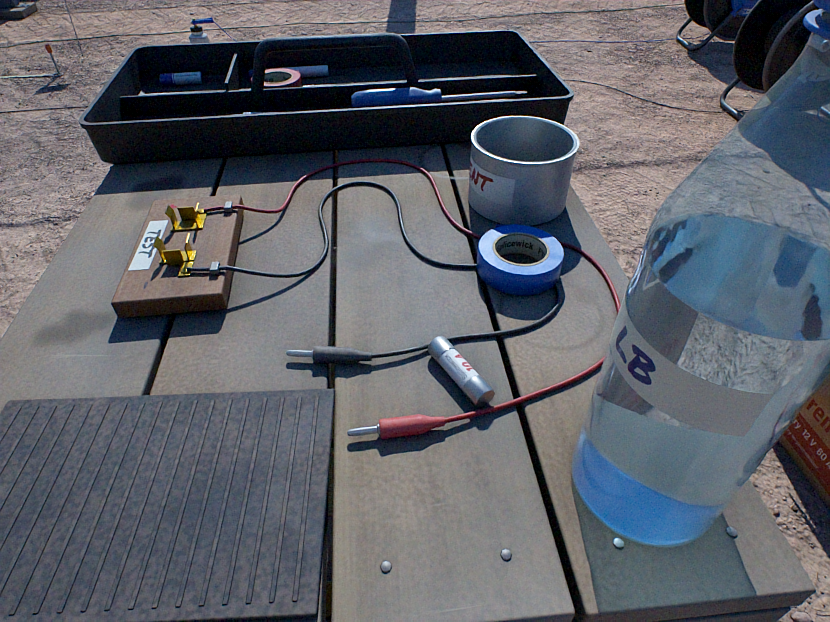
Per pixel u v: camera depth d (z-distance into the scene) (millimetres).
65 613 233
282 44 576
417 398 322
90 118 524
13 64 2082
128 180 513
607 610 237
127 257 425
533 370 338
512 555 254
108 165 1489
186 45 670
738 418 186
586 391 326
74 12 2611
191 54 677
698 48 2131
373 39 584
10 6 2545
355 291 394
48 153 1542
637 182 1411
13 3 2538
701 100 1805
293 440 296
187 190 499
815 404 759
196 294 365
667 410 198
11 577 244
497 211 449
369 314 376
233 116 513
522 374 336
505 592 242
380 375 335
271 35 2334
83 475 281
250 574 244
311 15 2560
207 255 396
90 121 523
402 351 343
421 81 626
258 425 303
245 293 393
